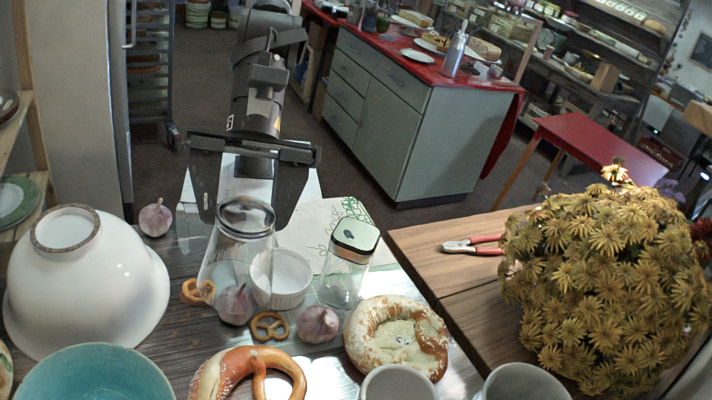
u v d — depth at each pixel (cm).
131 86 221.6
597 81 285.3
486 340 63.1
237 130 40.2
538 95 419.8
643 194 55.5
